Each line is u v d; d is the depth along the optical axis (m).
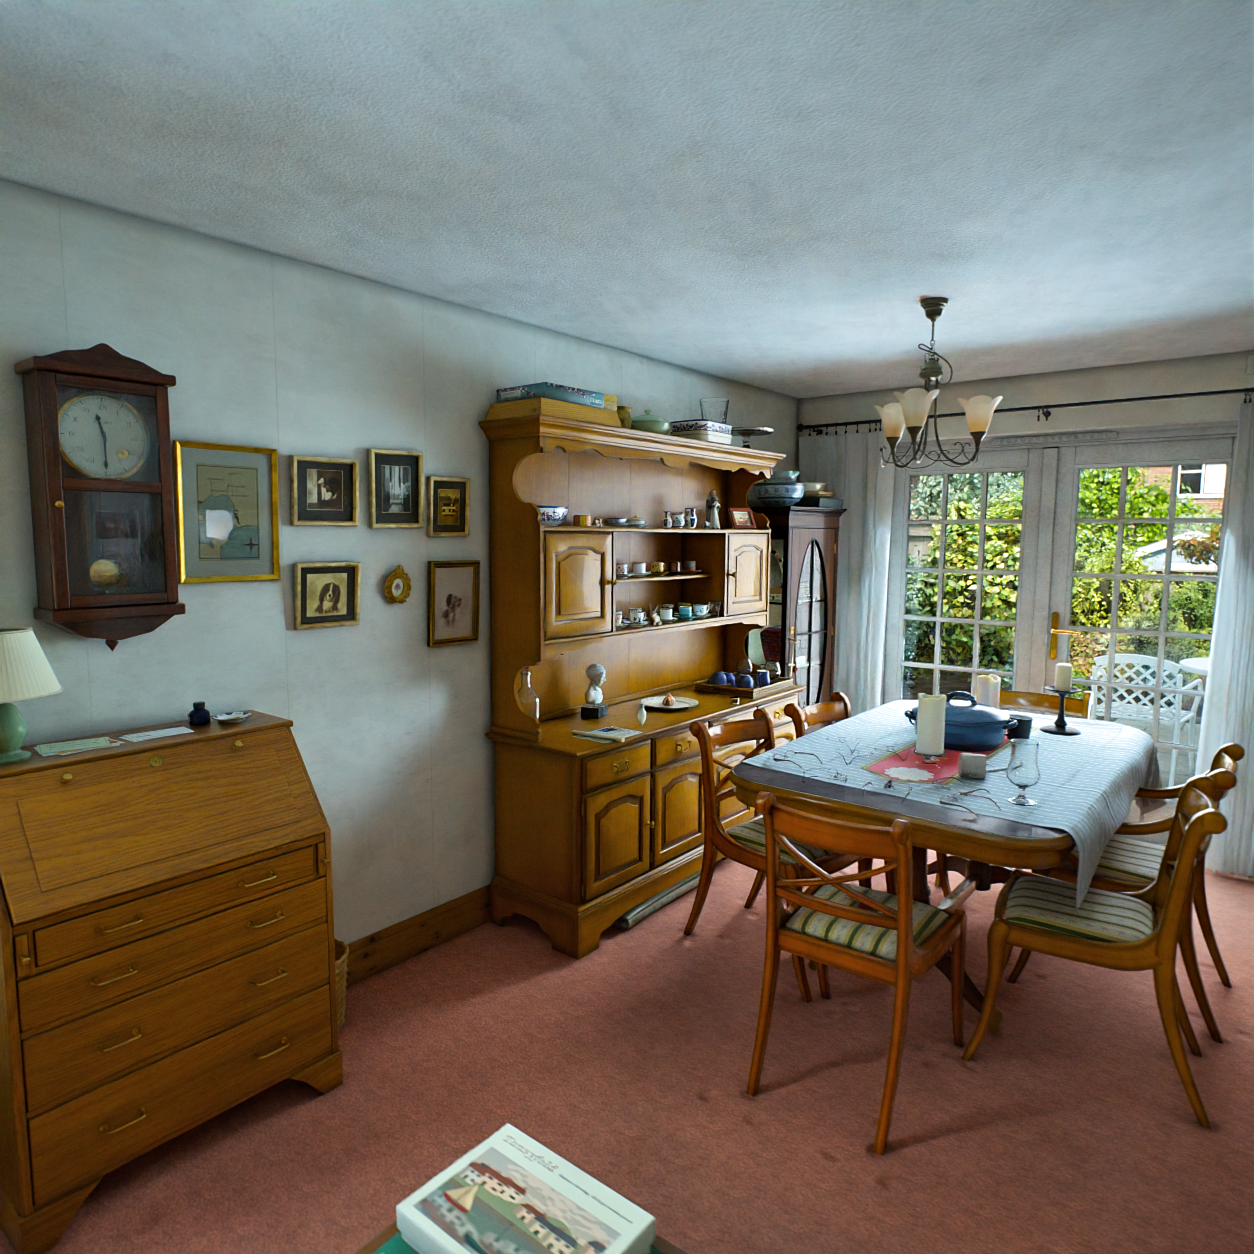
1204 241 2.376
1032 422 4.342
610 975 2.996
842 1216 1.940
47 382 1.992
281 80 1.559
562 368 3.530
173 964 2.002
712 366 4.171
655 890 3.456
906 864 2.114
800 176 1.962
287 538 2.632
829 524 4.719
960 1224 1.919
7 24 1.391
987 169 1.919
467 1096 2.346
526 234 2.351
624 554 3.908
